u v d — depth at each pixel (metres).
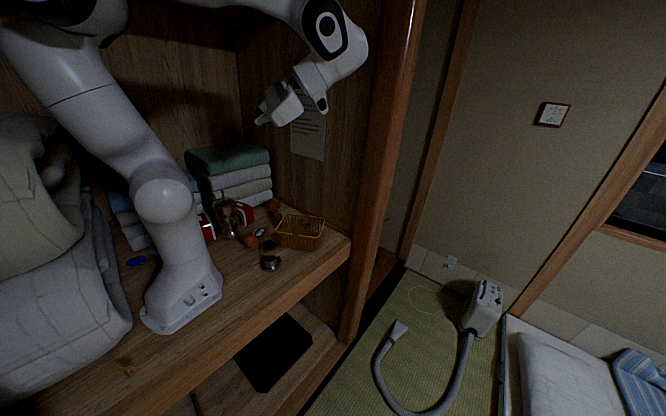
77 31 0.227
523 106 0.970
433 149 1.308
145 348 0.402
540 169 1.010
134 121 0.318
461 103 1.148
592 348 1.076
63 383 0.320
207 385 0.909
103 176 0.714
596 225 0.922
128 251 0.657
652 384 0.848
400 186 1.590
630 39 0.666
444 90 1.148
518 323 1.255
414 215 1.557
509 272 1.275
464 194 1.312
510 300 1.322
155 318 0.446
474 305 1.159
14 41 0.195
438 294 1.554
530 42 0.865
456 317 1.373
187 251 0.458
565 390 0.804
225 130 1.048
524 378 0.899
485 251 1.337
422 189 1.449
